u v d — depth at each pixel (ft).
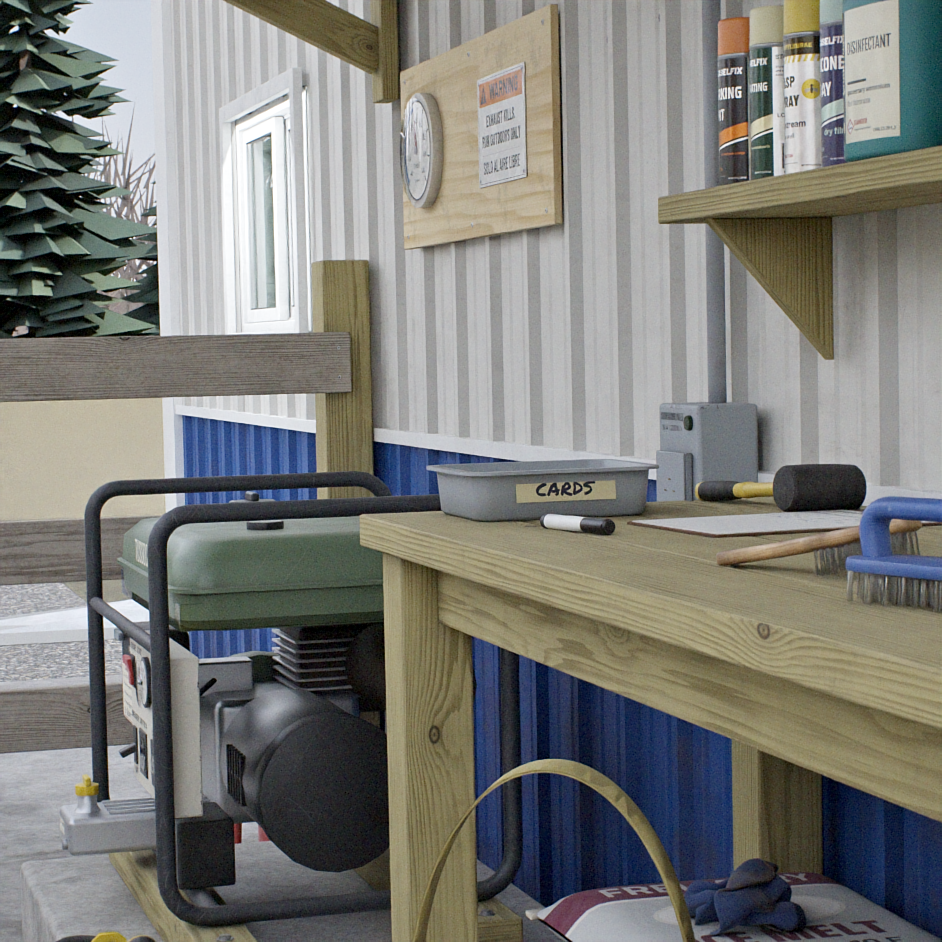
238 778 12.051
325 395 17.025
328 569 11.557
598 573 6.912
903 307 9.220
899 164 7.735
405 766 9.309
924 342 9.063
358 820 11.610
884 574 5.904
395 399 16.789
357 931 12.114
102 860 13.939
